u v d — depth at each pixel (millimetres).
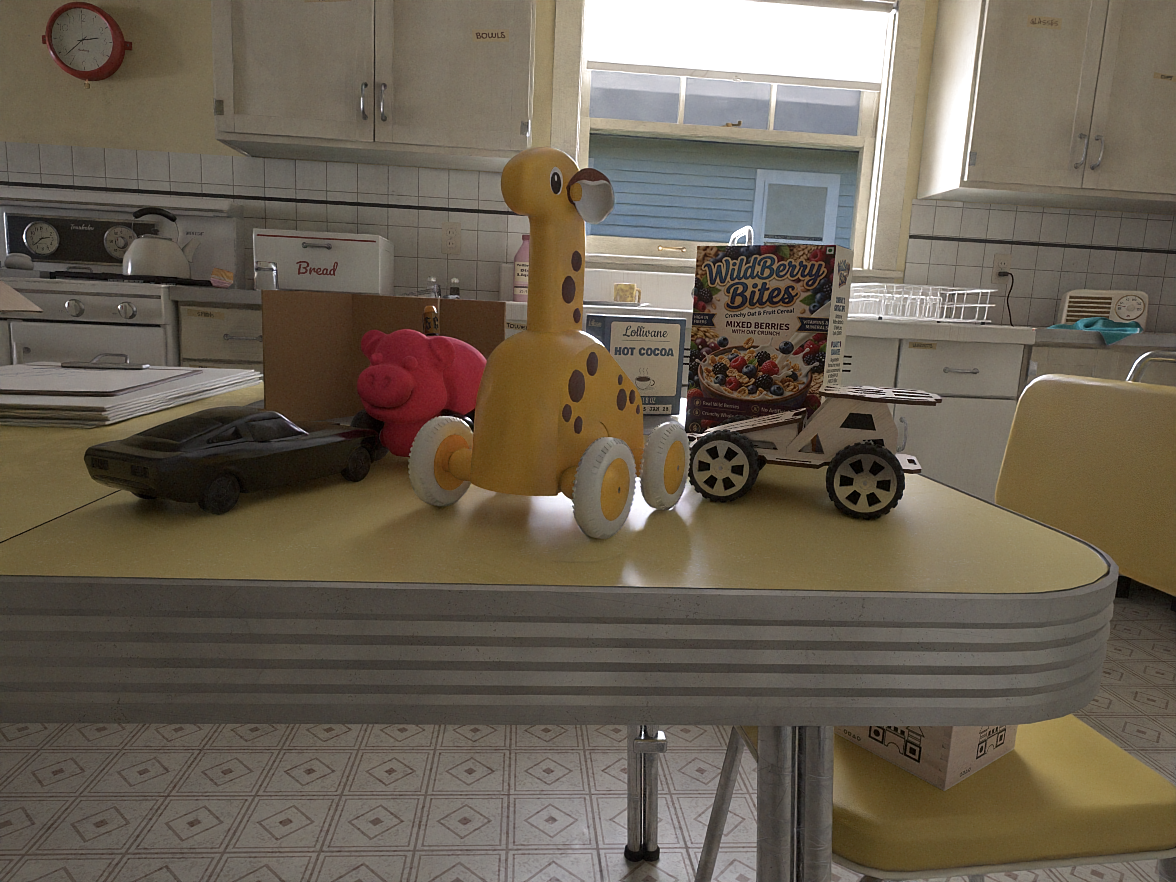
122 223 2688
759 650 374
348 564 383
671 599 364
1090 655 409
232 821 1347
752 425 562
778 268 746
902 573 411
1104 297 2834
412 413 582
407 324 823
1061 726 886
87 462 447
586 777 1525
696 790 1500
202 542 406
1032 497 997
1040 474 990
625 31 2821
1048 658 391
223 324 2273
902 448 2469
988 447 2523
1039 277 3075
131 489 441
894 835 694
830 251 718
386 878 1231
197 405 916
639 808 1282
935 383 2473
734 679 375
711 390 799
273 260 2534
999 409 2504
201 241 2723
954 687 383
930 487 641
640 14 2815
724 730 1726
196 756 1533
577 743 1645
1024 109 2659
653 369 1005
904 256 3027
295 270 2544
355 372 870
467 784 1485
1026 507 1004
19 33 2659
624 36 2824
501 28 2487
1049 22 2617
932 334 2409
